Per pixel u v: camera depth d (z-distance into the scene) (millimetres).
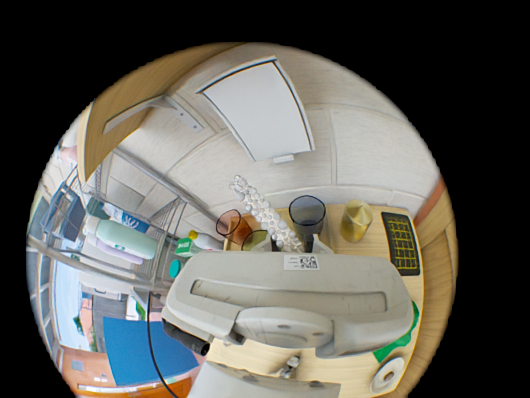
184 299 82
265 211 111
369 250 195
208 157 220
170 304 81
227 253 115
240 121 84
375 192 169
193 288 93
